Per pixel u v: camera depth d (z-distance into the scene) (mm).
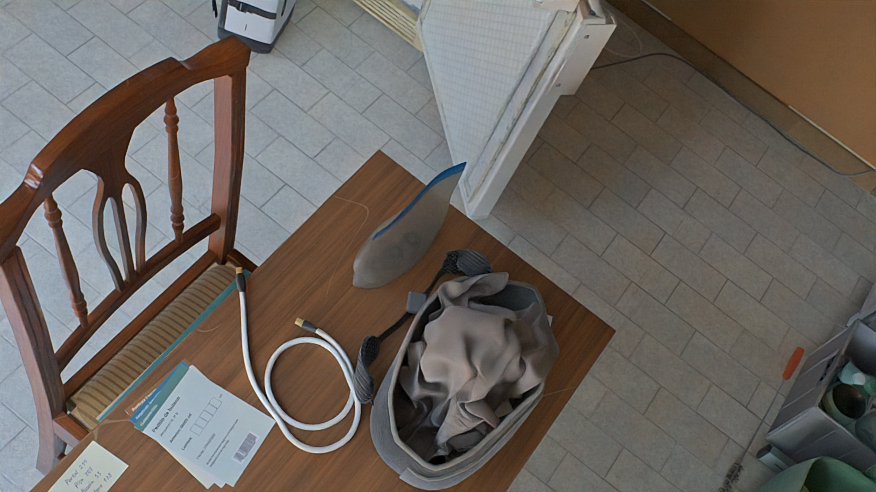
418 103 2673
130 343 1689
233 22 2494
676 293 2604
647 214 2704
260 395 1365
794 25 2773
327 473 1346
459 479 1331
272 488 1316
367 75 2671
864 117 2834
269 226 2372
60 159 1249
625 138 2815
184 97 2481
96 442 1283
